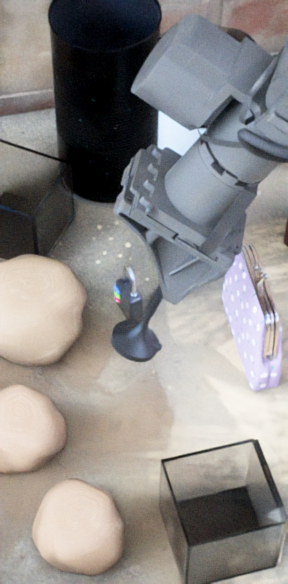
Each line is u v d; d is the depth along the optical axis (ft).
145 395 3.479
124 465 3.337
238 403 3.465
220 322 3.647
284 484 3.305
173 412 3.446
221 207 2.944
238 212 2.927
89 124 3.650
